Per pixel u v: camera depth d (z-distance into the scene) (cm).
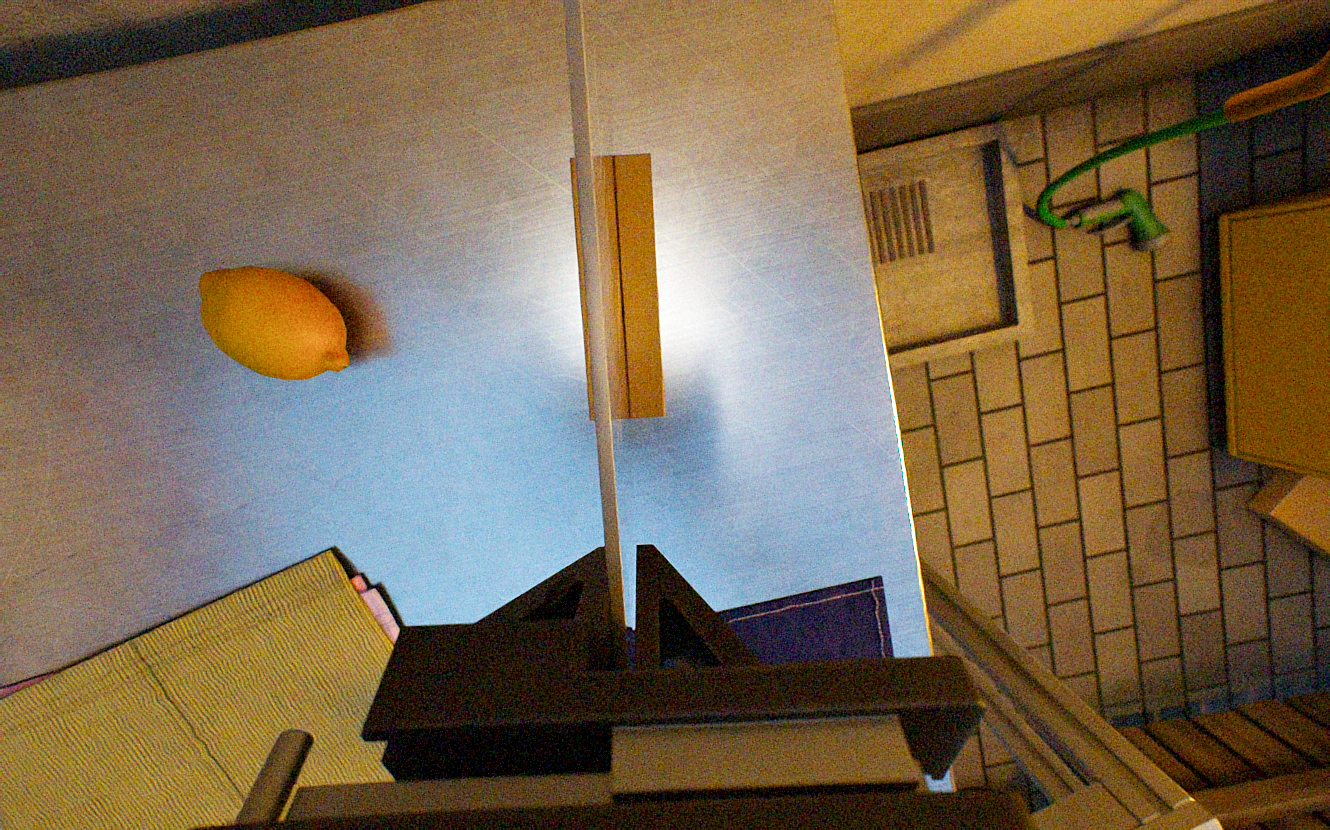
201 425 29.8
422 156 27.8
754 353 30.1
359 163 27.7
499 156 27.9
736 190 28.6
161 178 27.6
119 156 27.3
